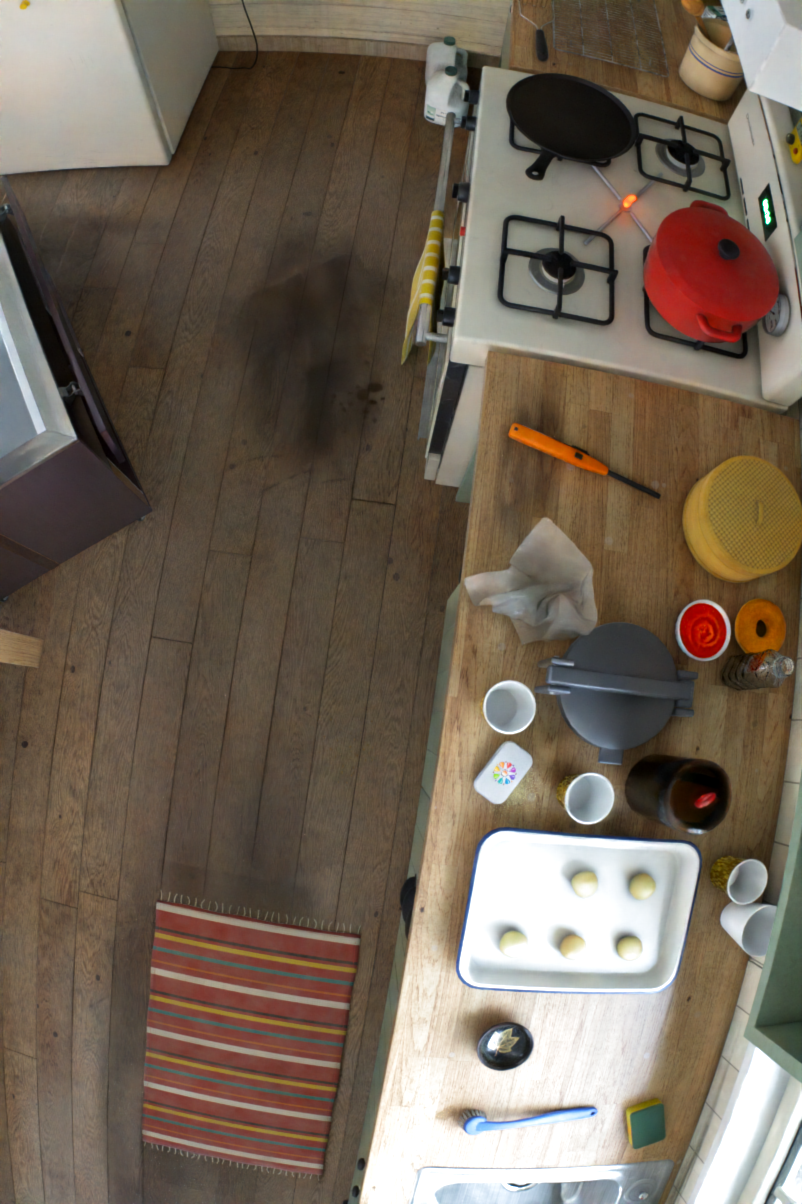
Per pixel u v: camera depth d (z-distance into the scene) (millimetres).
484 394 1265
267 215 2318
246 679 2101
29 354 1521
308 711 2089
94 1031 1939
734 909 1094
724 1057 1077
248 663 2107
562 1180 1055
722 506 1136
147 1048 1927
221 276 2282
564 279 1275
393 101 2402
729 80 1302
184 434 2203
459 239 1444
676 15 1445
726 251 1089
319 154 2359
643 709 1143
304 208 2322
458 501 2169
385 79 2422
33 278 1817
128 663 2106
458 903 1145
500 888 1147
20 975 1962
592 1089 1089
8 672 2100
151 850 2029
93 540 2055
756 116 1200
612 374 1272
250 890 2015
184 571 2144
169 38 1934
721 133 1369
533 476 1244
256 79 2425
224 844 2034
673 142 1311
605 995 1118
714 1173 880
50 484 1609
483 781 1156
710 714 1187
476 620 1210
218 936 1986
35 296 1730
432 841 1160
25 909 1995
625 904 1140
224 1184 1856
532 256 1262
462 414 1620
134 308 2267
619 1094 1086
